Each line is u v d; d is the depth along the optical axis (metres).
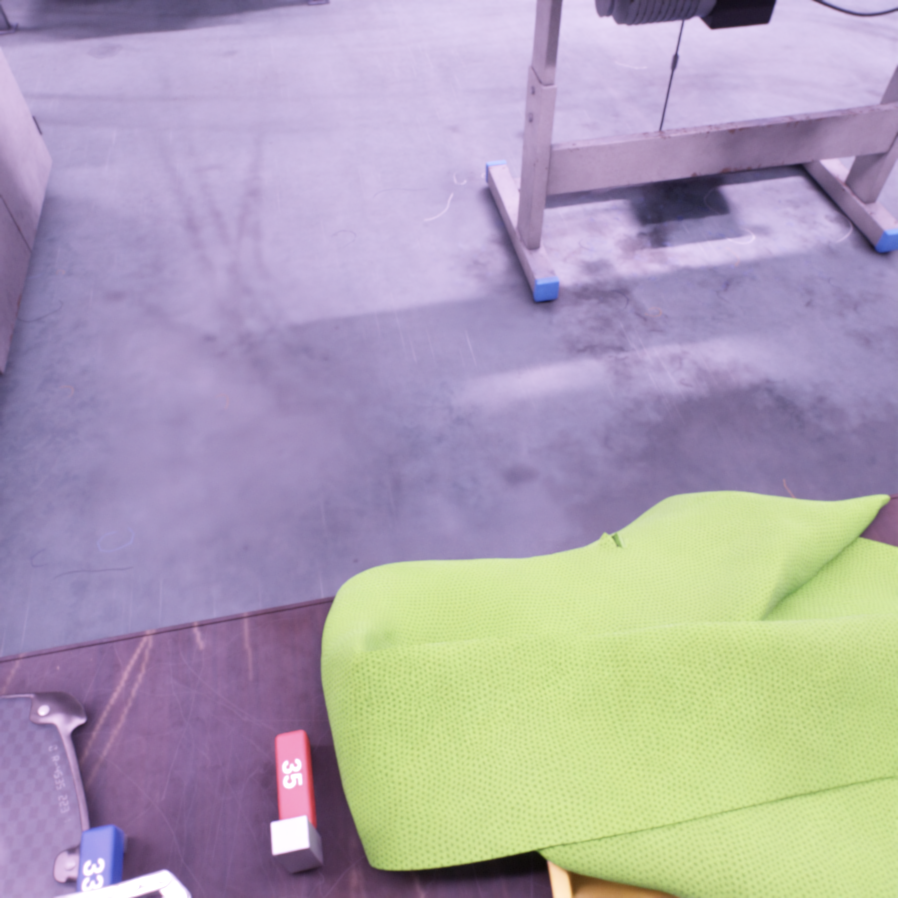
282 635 0.335
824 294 1.750
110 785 0.297
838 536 0.345
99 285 1.803
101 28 2.680
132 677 0.324
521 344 1.660
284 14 2.733
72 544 1.357
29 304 1.764
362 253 1.866
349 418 1.533
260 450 1.485
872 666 0.286
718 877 0.243
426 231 1.919
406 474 1.444
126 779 0.298
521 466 1.452
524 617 0.321
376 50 2.547
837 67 2.432
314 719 0.312
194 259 1.860
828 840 0.256
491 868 0.278
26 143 1.823
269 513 1.393
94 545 1.355
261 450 1.485
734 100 2.309
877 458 1.453
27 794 0.285
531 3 2.765
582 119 2.251
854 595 0.334
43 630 1.254
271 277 1.813
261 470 1.454
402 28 2.649
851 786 0.273
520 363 1.624
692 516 0.371
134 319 1.727
